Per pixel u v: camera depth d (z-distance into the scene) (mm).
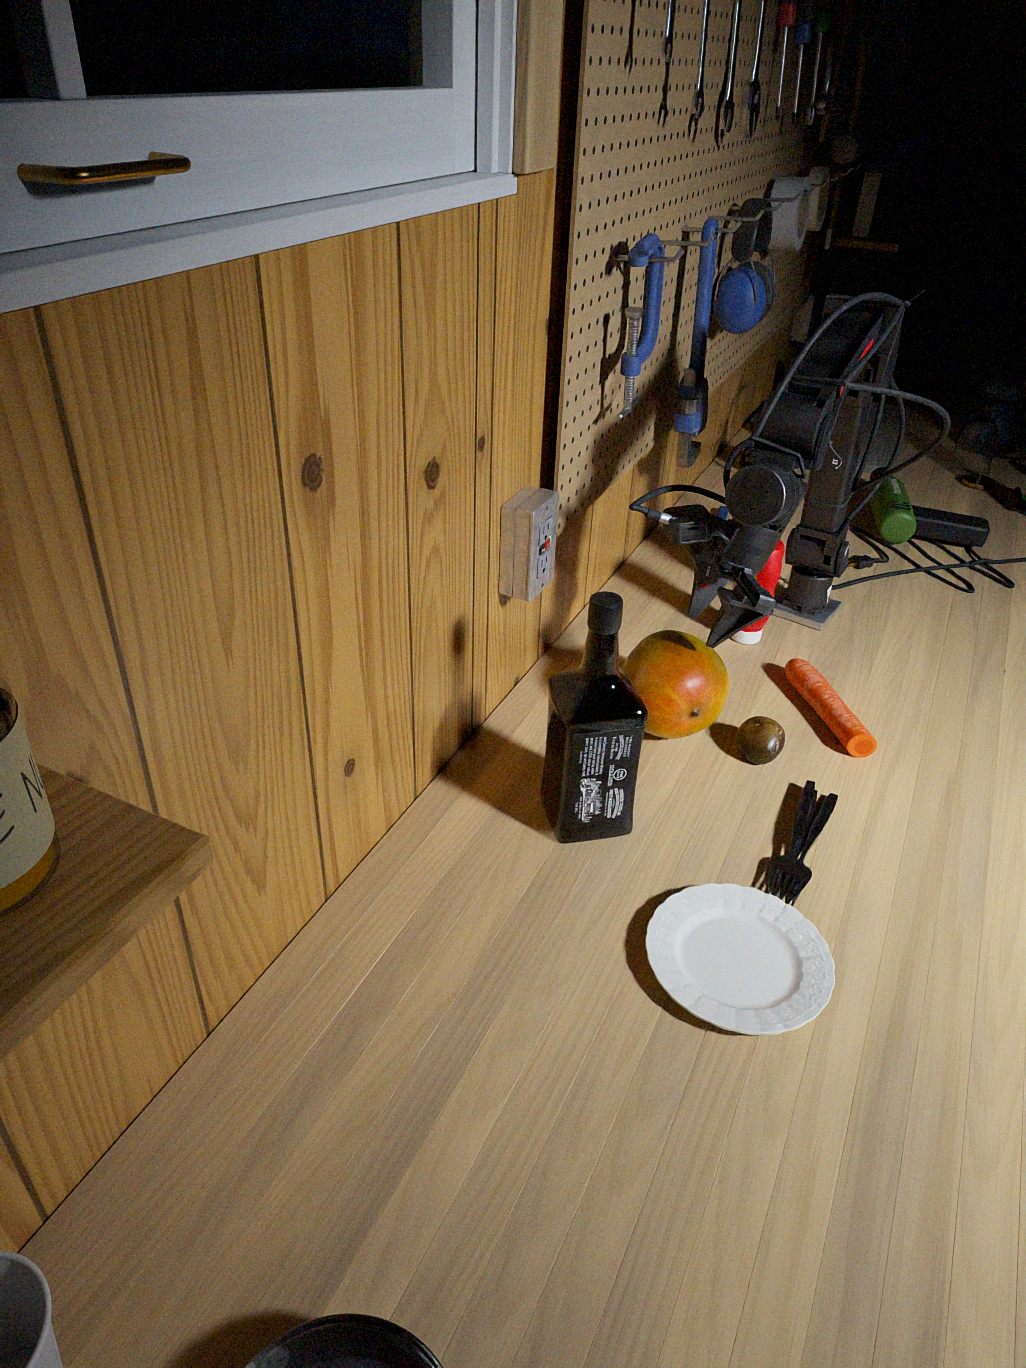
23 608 504
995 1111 748
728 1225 669
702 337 1306
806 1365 599
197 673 648
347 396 719
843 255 2785
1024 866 978
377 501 799
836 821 1027
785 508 953
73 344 488
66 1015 622
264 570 684
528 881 940
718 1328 615
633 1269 643
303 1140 712
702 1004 808
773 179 1643
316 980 833
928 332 3156
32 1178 636
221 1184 683
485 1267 641
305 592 739
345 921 890
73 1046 637
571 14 875
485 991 829
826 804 1037
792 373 961
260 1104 735
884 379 1139
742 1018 798
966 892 945
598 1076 763
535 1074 763
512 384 976
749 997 825
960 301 3961
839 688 1245
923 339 3074
